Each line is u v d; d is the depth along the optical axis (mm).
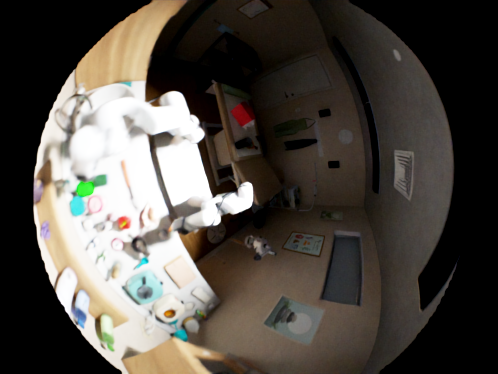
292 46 1148
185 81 1309
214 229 1911
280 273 1212
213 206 620
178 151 870
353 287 757
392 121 440
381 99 464
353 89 1079
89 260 181
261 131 2854
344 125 1662
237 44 819
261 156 1837
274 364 295
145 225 546
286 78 1888
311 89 1723
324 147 2101
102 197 326
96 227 294
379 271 663
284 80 1939
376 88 448
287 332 552
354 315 446
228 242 2045
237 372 140
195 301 739
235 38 771
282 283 1072
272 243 1791
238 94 1343
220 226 2013
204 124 1650
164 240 634
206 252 1812
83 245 173
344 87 1293
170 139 802
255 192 1425
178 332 419
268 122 2655
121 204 434
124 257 410
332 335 385
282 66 1758
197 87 1382
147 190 562
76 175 92
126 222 417
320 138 2075
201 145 1733
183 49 860
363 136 1444
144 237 533
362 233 1292
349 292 732
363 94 741
